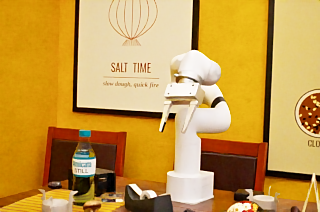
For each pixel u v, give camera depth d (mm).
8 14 2139
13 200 1325
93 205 1202
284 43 1941
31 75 2304
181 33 2145
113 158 2154
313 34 1888
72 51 2444
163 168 2234
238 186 1936
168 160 2220
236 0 2046
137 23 2244
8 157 2190
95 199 1371
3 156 2160
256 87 2022
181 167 1395
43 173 2273
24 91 2266
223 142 1992
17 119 2232
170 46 2172
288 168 1952
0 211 1204
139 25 2240
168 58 2178
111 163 2155
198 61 1330
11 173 2213
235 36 2055
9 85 2172
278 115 1963
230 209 1021
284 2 1934
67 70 2463
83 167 1273
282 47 1945
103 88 2342
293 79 1930
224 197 1450
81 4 2384
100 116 2381
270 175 1984
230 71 2071
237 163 1949
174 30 2160
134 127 2296
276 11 1950
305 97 1911
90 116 2408
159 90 2205
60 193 1427
